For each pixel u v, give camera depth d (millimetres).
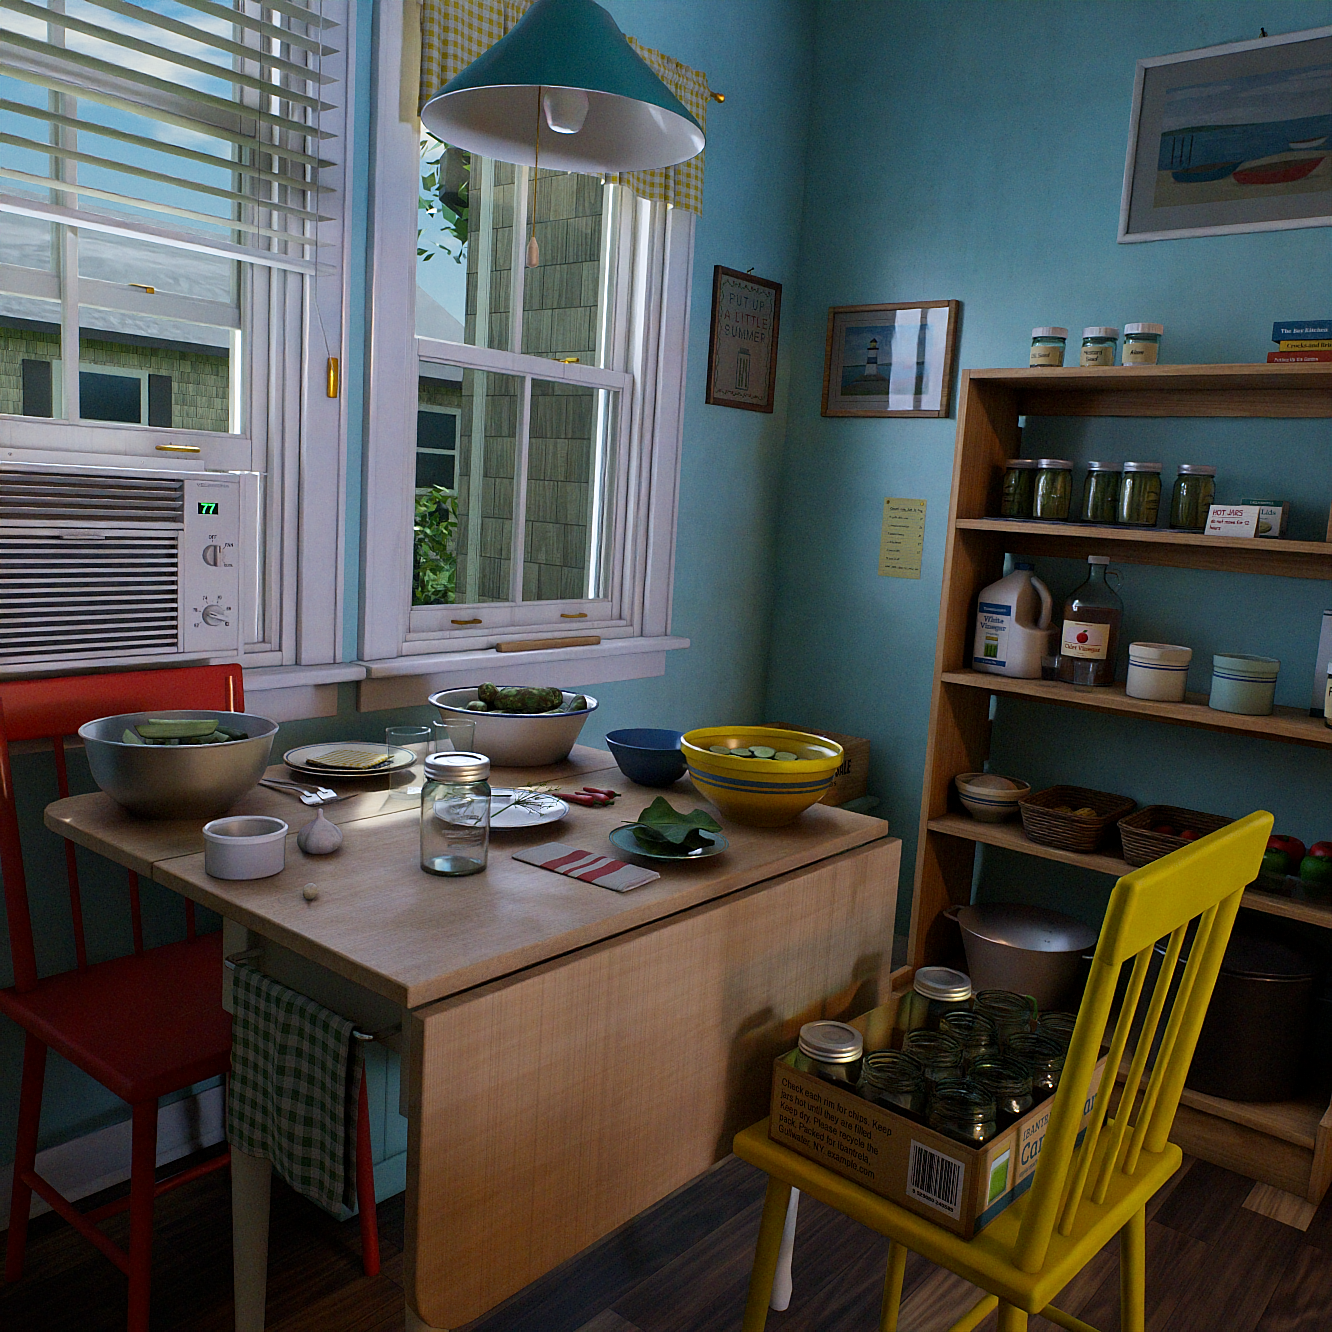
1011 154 2771
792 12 2994
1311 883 2259
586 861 1426
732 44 2834
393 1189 1999
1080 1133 1421
